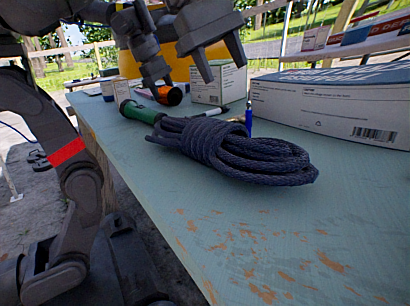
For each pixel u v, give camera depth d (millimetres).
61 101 6156
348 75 433
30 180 2244
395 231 255
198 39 385
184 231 274
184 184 361
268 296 201
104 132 659
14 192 1949
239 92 728
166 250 1243
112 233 1119
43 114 676
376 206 281
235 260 231
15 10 354
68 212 889
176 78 1680
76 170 754
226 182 350
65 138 742
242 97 740
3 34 635
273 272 217
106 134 641
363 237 247
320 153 386
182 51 400
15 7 347
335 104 411
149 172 412
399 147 371
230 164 338
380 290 211
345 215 269
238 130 364
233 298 201
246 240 250
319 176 332
